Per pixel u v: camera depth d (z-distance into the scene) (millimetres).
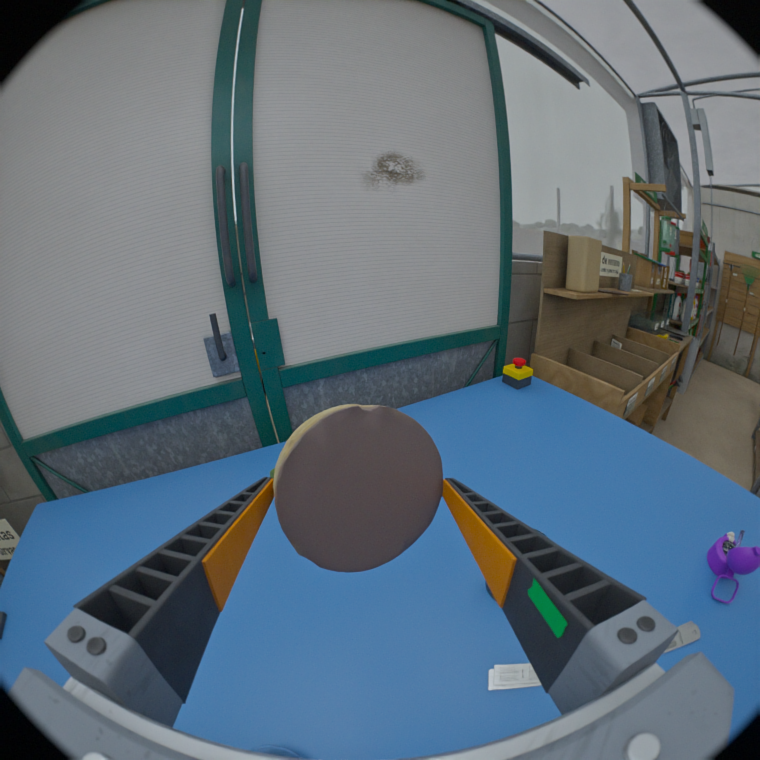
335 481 112
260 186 519
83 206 323
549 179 1043
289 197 560
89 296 410
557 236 846
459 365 986
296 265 633
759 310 1962
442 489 136
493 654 233
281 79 411
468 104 624
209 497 477
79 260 367
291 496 104
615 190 1322
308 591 325
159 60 240
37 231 269
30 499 423
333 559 111
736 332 2515
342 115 517
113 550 319
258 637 254
